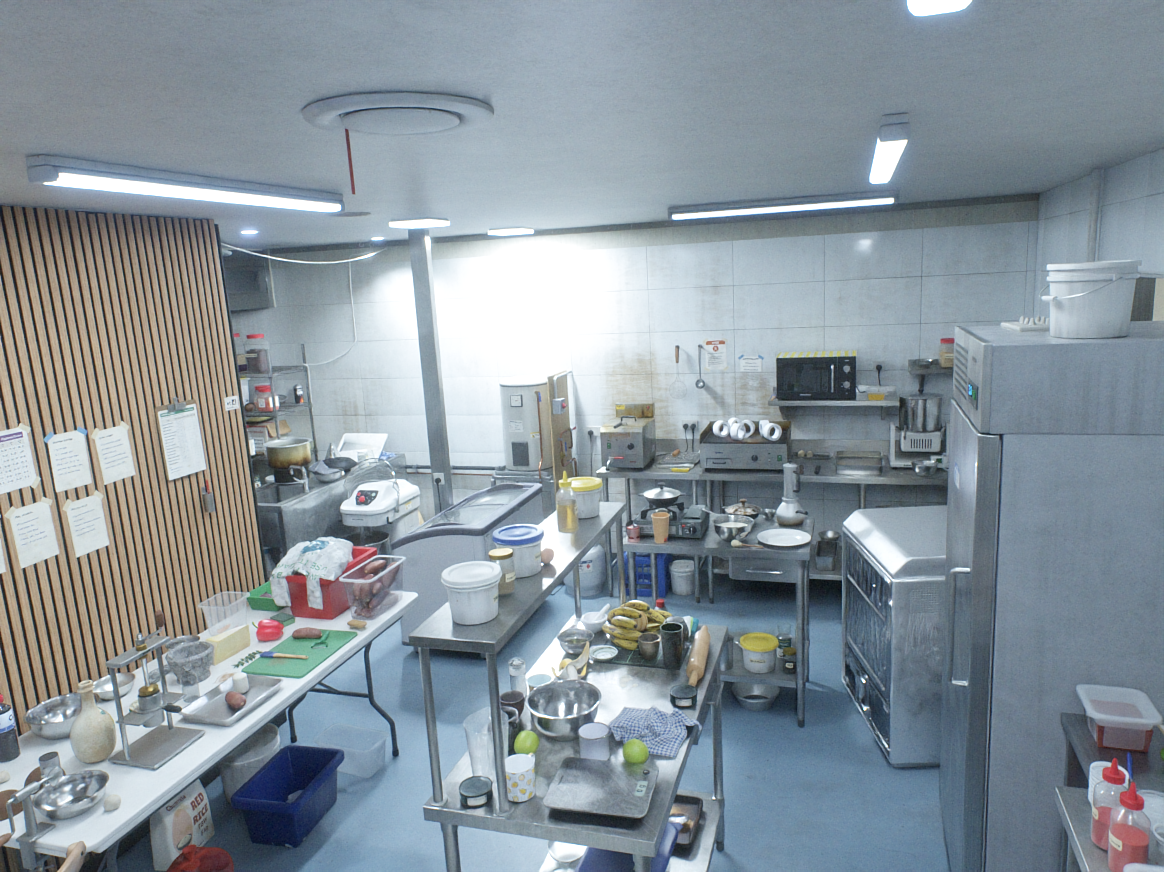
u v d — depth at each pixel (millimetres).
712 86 1576
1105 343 2147
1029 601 2331
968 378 2485
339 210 3055
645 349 5882
